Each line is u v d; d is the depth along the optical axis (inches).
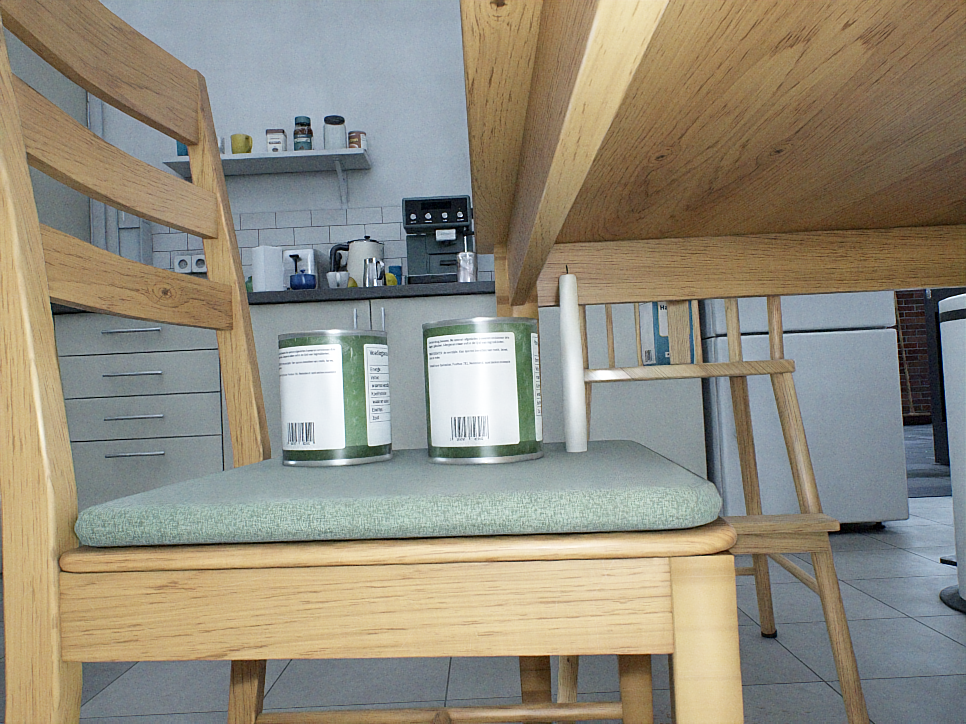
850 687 44.41
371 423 27.30
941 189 31.84
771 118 22.10
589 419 49.18
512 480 19.92
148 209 28.56
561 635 17.52
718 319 102.39
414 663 61.07
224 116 131.13
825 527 43.67
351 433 26.82
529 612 17.61
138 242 123.89
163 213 29.52
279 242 130.05
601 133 12.91
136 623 18.52
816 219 36.75
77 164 24.03
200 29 131.70
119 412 105.93
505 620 17.66
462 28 15.84
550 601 17.57
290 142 130.99
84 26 26.36
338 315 106.51
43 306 19.56
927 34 17.06
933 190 31.95
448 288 105.49
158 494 20.60
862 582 78.41
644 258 39.63
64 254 21.81
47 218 117.15
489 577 17.72
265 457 33.10
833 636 45.20
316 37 131.69
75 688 19.16
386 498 18.09
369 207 130.59
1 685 60.59
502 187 28.22
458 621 17.76
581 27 9.95
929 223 39.12
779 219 36.33
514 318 25.19
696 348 60.60
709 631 16.92
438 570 17.85
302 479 22.69
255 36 131.67
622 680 31.90
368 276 108.33
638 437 105.95
